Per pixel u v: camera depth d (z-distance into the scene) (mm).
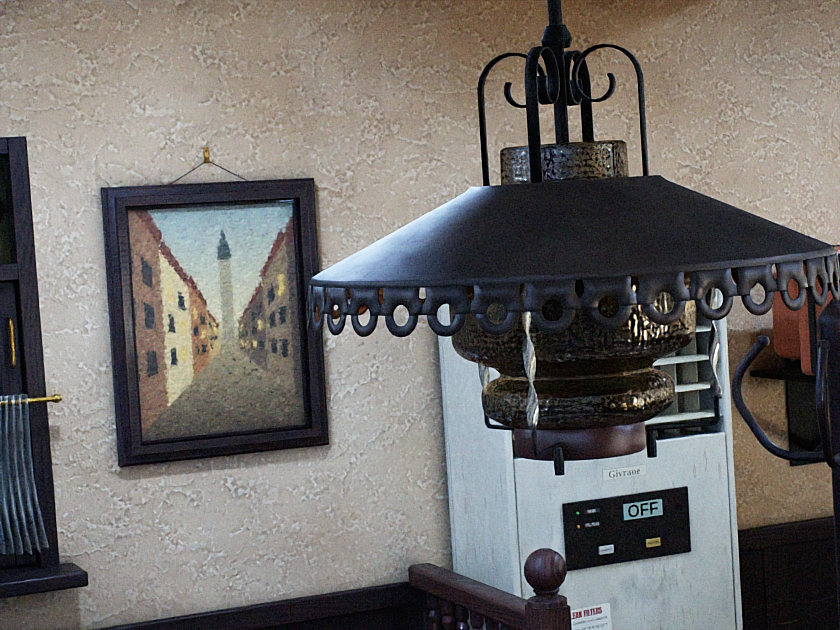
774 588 4783
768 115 4737
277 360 4220
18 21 3974
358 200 4299
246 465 4214
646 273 1342
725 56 4680
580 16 4512
